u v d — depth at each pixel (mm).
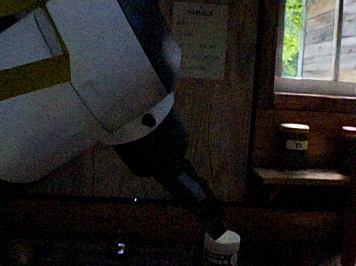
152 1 214
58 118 202
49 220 956
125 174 958
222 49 928
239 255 929
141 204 972
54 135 207
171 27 912
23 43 196
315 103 976
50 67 180
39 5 212
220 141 962
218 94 944
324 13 3972
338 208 1008
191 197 352
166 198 975
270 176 878
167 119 353
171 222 978
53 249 895
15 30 205
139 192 968
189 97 940
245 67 938
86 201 966
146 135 359
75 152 230
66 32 194
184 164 376
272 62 953
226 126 957
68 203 952
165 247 955
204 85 938
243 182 982
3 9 210
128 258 876
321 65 4027
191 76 932
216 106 948
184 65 927
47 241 936
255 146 970
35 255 854
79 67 195
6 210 944
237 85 944
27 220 952
